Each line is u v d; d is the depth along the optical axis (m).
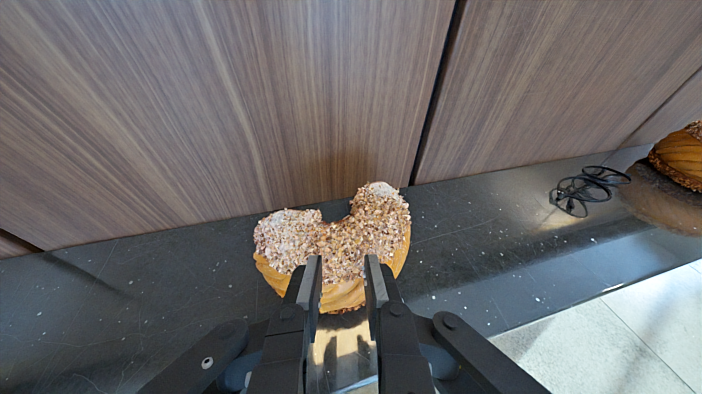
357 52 0.175
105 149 0.174
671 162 0.328
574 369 0.749
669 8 0.225
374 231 0.157
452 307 0.194
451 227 0.258
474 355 0.066
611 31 0.225
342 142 0.230
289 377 0.054
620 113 0.327
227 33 0.146
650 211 0.286
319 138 0.219
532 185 0.316
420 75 0.202
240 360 0.069
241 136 0.196
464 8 0.176
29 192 0.181
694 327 0.855
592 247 0.244
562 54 0.228
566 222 0.268
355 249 0.147
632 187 0.320
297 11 0.148
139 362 0.160
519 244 0.244
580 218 0.274
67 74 0.139
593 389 0.713
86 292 0.194
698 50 0.279
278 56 0.162
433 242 0.242
